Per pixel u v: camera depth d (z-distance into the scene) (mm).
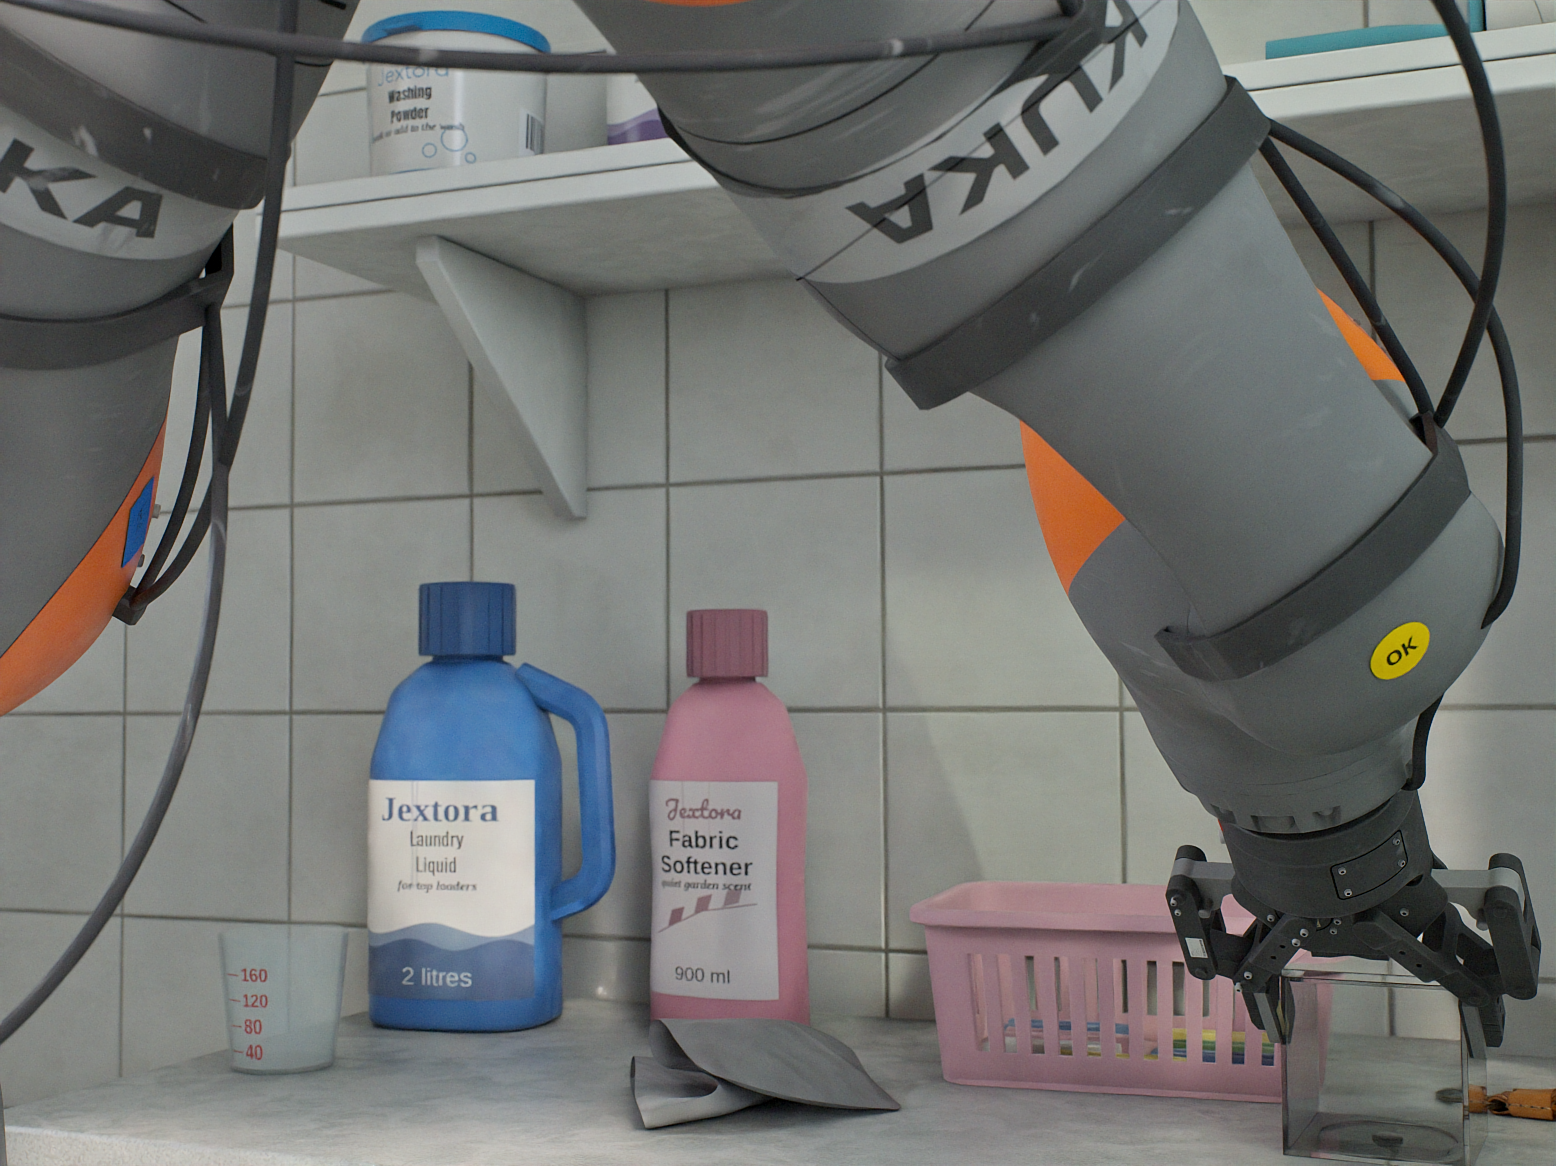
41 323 504
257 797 1345
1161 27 490
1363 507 529
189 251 519
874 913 1167
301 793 1331
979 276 497
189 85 465
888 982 1163
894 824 1165
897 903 1162
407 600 1306
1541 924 1023
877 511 1179
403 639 1305
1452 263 544
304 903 1326
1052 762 1129
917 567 1167
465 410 1295
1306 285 520
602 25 457
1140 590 586
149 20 395
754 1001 1071
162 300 530
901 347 528
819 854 1182
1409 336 1064
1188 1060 915
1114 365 506
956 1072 952
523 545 1273
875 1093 898
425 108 1128
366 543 1321
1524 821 1029
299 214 1088
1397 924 731
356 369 1331
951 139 469
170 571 601
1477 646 588
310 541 1339
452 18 1126
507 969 1109
